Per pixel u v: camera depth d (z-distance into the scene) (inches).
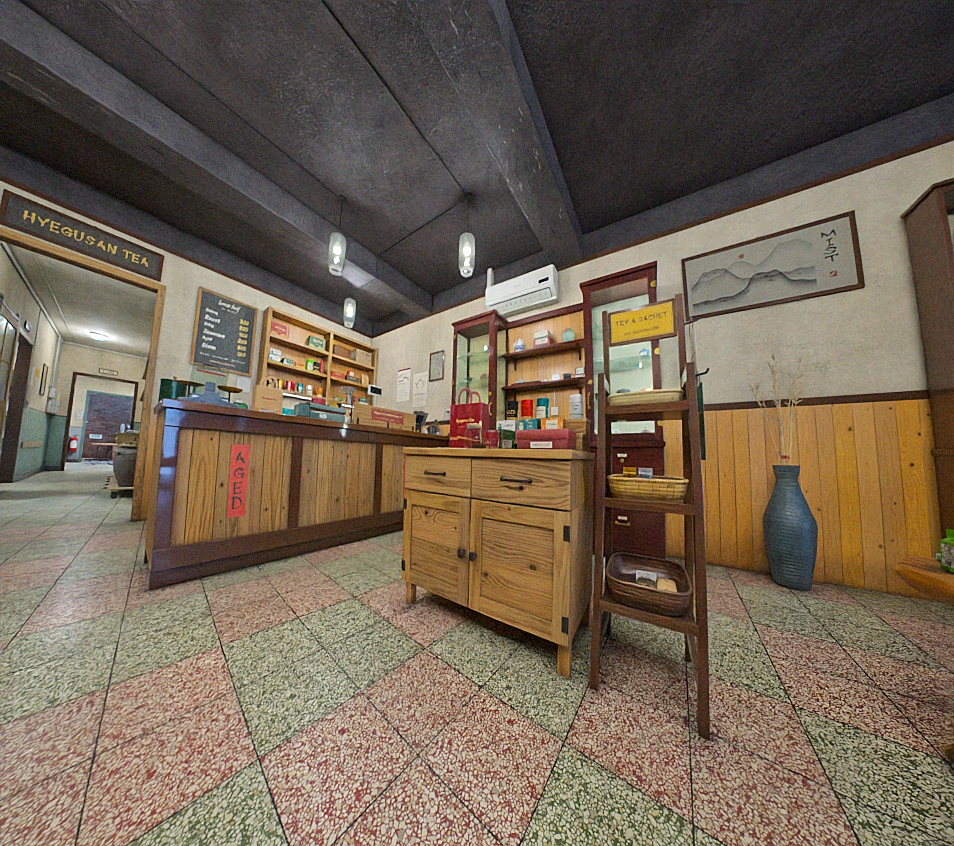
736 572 73.62
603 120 72.14
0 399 126.86
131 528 90.77
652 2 51.08
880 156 64.82
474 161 85.58
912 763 24.38
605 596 38.35
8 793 20.19
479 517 47.24
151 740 25.75
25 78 54.81
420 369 164.97
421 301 156.04
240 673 35.39
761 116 67.36
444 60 54.38
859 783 23.11
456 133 77.64
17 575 53.76
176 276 111.45
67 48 55.59
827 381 68.66
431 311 163.12
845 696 32.58
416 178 91.82
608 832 20.86
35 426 190.93
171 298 110.12
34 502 115.09
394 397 177.22
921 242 57.80
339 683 35.35
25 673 31.36
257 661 37.82
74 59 56.44
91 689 30.42
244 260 132.62
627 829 21.01
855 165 67.50
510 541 43.76
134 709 28.70
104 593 50.62
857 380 65.34
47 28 53.30
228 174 81.53
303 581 63.52
